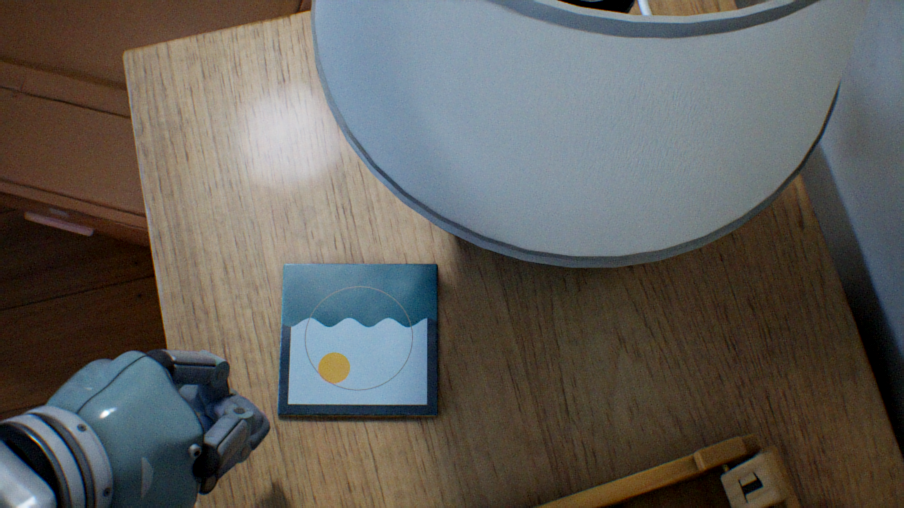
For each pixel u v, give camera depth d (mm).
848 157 723
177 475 519
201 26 1202
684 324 709
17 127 1153
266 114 757
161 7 1207
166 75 767
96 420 498
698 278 720
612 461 678
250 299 711
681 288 717
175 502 523
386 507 666
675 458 679
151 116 756
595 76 378
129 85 764
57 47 1195
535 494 670
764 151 449
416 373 690
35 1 1214
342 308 704
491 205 470
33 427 477
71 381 527
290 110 758
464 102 417
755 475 599
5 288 1566
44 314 1554
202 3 1211
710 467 632
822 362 701
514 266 721
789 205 738
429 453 678
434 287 710
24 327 1546
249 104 759
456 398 690
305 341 696
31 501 456
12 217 1605
